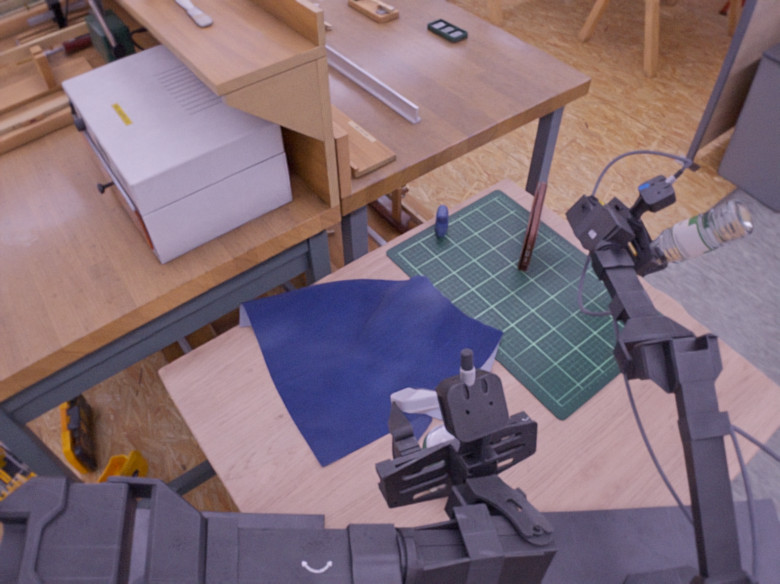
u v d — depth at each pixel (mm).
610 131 2614
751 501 576
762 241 2164
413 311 984
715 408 613
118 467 1629
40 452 990
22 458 971
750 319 1928
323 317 1029
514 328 1013
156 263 964
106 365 985
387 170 1119
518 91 1291
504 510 444
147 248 987
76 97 995
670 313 1029
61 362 875
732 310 1954
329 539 400
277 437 894
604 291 1061
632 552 744
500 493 461
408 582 392
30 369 845
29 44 1286
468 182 2395
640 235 932
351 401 924
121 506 365
